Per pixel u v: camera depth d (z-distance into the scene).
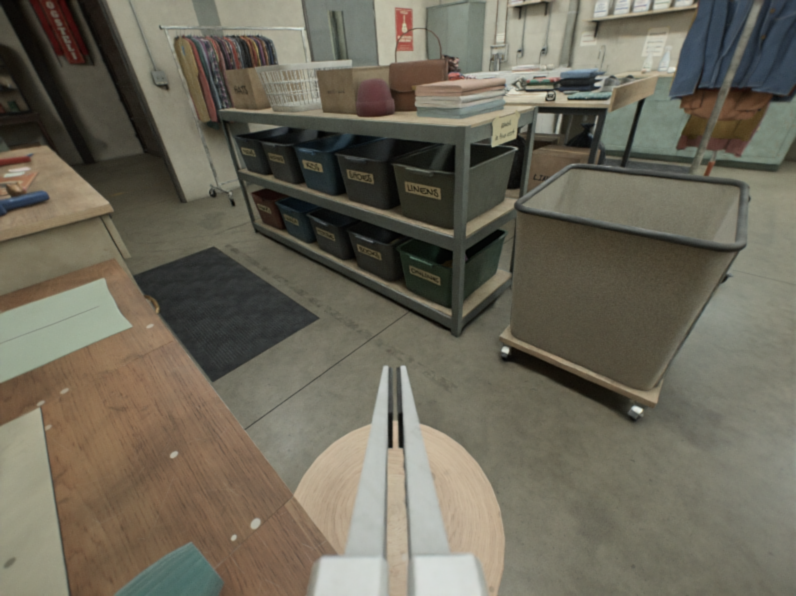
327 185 2.023
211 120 3.396
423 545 0.070
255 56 3.378
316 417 1.374
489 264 1.871
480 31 5.298
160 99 3.443
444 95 1.350
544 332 1.372
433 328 1.786
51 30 5.467
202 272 2.451
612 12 4.241
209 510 0.394
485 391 1.427
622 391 1.242
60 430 0.500
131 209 3.824
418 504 0.080
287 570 0.341
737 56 1.551
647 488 1.075
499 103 1.473
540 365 1.527
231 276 2.374
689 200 1.367
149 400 0.536
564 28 4.640
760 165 3.529
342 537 0.483
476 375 1.502
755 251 2.217
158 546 0.366
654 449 1.177
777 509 1.005
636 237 0.991
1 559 0.366
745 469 1.103
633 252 1.016
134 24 3.134
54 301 0.805
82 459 0.458
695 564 0.911
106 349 0.647
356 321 1.877
